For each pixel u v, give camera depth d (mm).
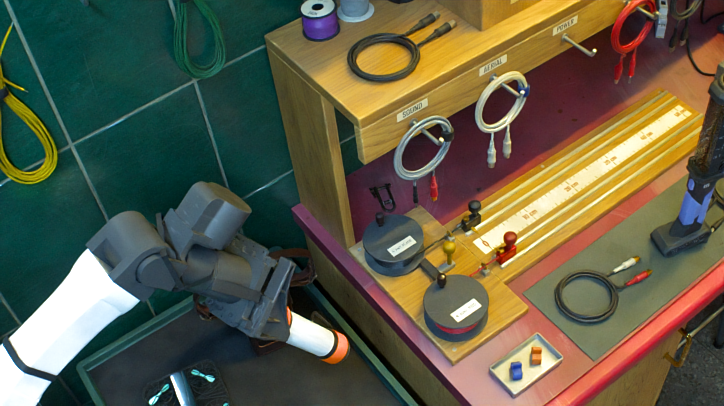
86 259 838
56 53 1021
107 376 1358
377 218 1333
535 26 1166
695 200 1247
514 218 1394
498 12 1155
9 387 801
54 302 827
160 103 1171
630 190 1410
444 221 1425
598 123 1549
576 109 1580
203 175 1307
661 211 1390
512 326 1273
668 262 1318
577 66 1664
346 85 1109
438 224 1402
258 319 964
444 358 1247
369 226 1355
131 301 845
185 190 1302
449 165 1512
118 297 829
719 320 2069
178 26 1089
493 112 1595
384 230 1347
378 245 1327
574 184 1431
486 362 1235
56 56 1023
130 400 1323
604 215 1396
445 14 1195
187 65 1129
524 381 1204
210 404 1307
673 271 1306
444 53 1135
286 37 1194
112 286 816
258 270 961
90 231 1233
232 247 997
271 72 1263
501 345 1252
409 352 1350
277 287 967
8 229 1136
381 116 1084
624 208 1406
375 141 1108
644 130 1503
